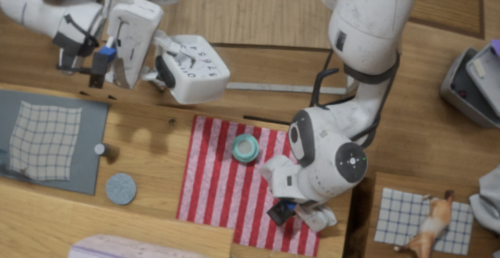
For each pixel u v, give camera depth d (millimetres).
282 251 949
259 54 1887
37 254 435
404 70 1882
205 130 982
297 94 1865
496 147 1838
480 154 1834
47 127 976
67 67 565
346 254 1085
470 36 1908
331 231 959
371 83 627
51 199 443
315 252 948
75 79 1870
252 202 963
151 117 990
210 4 1139
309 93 1755
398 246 905
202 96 635
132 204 964
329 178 662
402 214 913
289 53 1888
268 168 833
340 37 555
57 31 565
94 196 966
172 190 969
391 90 1869
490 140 1843
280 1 1141
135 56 622
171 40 614
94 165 966
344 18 537
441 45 1900
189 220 957
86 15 569
